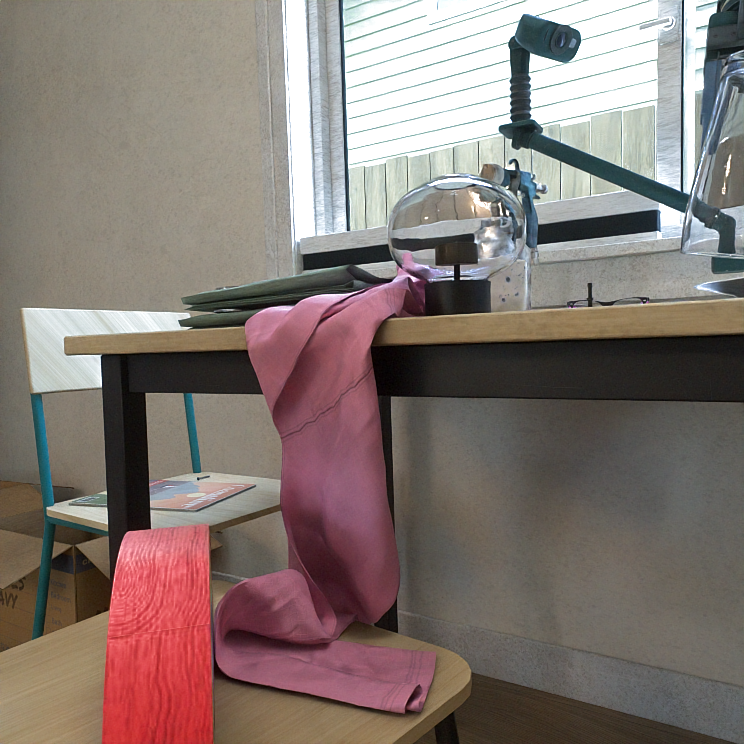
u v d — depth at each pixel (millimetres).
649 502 1253
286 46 1642
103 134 2021
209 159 1799
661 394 514
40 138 2184
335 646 602
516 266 750
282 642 614
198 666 432
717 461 1190
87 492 2155
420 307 655
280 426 660
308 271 1655
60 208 2151
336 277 750
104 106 2011
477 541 1441
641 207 1242
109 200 2024
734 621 1191
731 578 1189
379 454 599
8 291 2328
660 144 1298
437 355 613
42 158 2185
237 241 1762
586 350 542
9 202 2295
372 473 596
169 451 1943
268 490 1277
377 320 589
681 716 1233
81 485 2170
